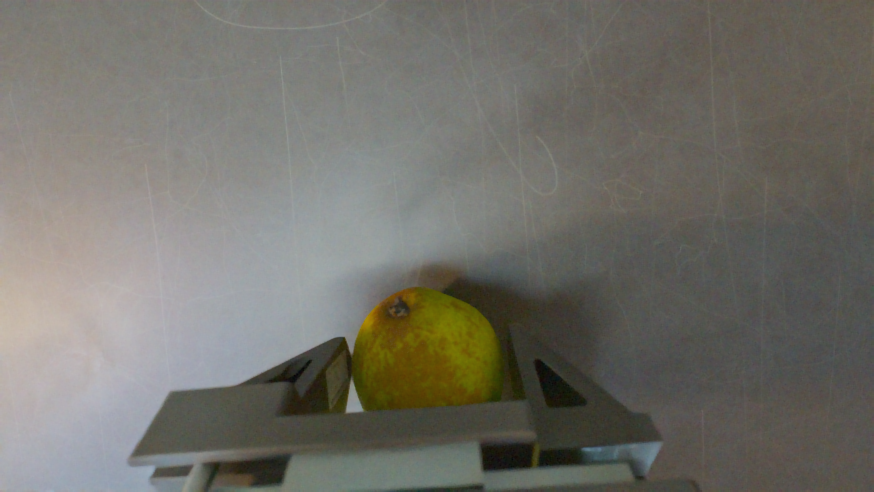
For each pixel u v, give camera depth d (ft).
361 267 0.557
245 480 0.278
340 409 0.407
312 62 0.529
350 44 0.525
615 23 0.512
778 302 0.545
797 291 0.542
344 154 0.541
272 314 0.568
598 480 0.244
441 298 0.425
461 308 0.427
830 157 0.522
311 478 0.243
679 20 0.510
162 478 0.275
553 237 0.544
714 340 0.553
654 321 0.553
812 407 0.559
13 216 0.565
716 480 0.575
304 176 0.546
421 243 0.551
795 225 0.533
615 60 0.517
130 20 0.531
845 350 0.549
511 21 0.516
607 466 0.250
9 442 0.603
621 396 0.566
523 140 0.532
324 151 0.541
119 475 0.603
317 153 0.542
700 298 0.547
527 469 0.253
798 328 0.548
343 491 0.235
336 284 0.561
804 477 0.570
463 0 0.515
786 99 0.516
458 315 0.412
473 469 0.239
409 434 0.253
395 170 0.541
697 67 0.515
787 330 0.548
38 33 0.536
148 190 0.555
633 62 0.517
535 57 0.520
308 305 0.565
